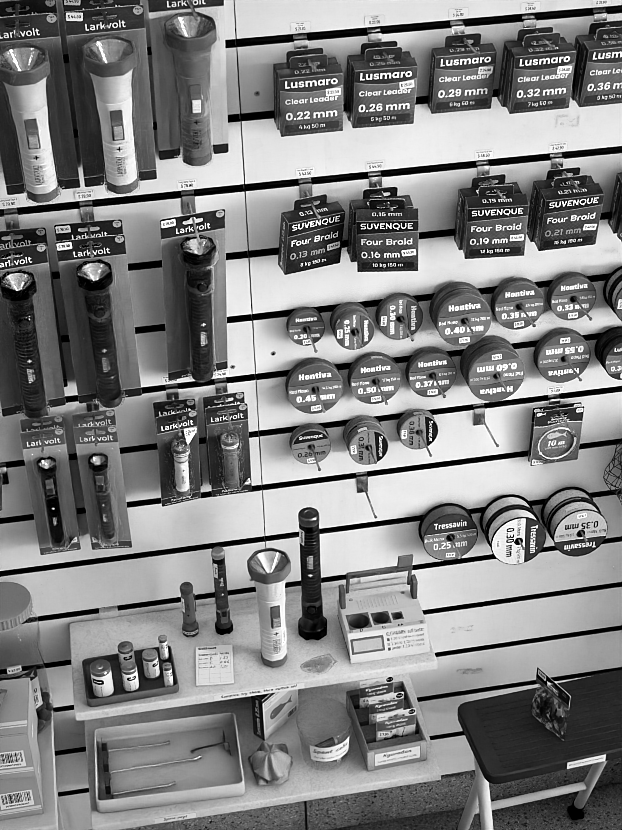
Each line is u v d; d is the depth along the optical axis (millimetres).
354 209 2183
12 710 2353
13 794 2388
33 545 2487
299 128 2083
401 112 2097
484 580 2709
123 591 2576
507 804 2890
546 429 2506
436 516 2567
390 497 2564
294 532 2586
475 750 2563
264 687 2449
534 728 2595
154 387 2372
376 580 2658
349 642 2484
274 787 2556
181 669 2486
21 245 2130
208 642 2538
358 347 2314
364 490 2510
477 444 2533
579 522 2561
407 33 2105
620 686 2674
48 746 2547
